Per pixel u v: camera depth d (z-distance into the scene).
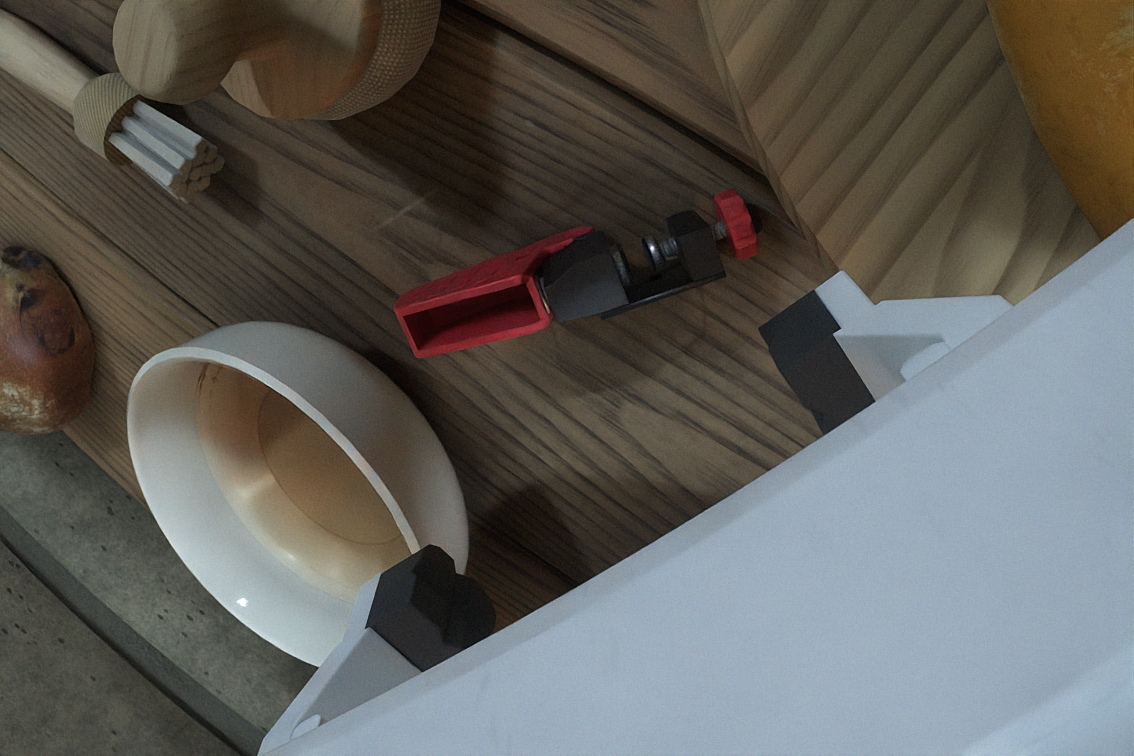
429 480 0.261
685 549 0.072
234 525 0.339
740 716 0.053
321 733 0.087
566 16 0.215
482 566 0.334
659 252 0.213
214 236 0.310
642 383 0.262
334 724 0.087
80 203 0.340
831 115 0.177
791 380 0.106
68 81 0.276
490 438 0.299
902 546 0.055
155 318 0.352
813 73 0.174
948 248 0.179
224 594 0.325
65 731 0.336
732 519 0.071
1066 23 0.095
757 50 0.176
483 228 0.259
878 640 0.051
